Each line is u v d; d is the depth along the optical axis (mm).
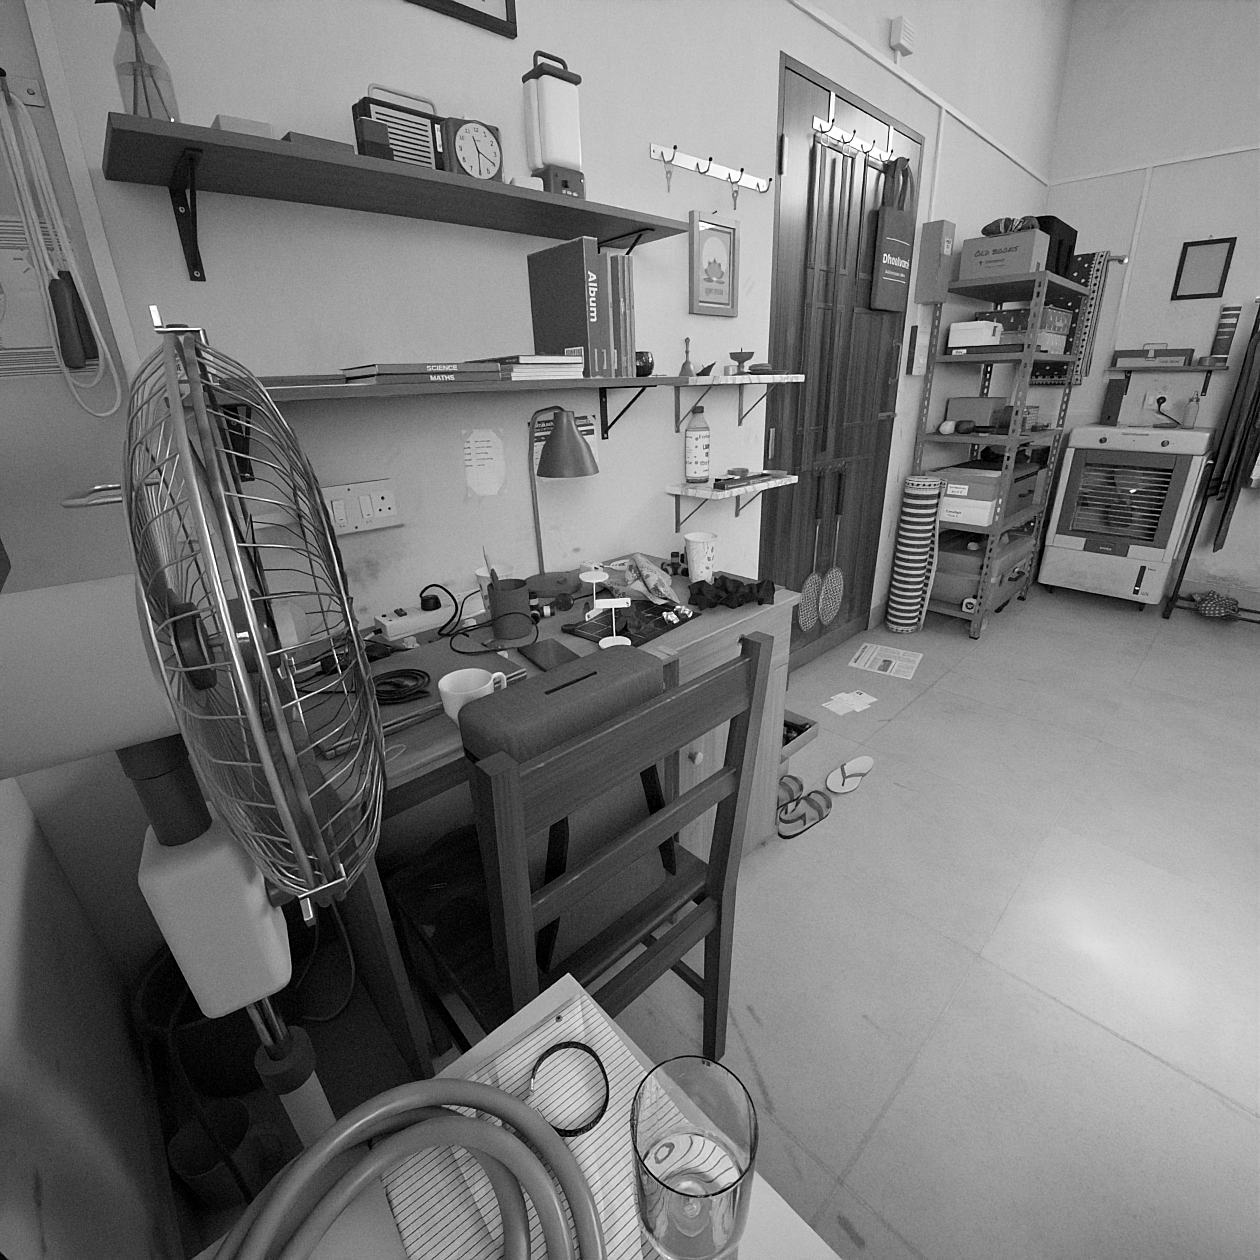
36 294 792
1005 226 2355
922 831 1658
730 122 1556
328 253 1023
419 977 1038
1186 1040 1085
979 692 2377
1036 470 3021
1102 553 3119
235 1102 948
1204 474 2978
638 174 1407
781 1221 350
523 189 1011
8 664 344
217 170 809
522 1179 357
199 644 420
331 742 783
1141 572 3007
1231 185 2670
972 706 2278
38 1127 556
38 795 939
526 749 671
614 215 1147
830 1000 1209
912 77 2045
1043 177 3093
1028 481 2965
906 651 2748
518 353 1322
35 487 846
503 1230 343
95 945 1002
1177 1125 955
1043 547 3556
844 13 1741
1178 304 2940
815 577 2506
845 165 1899
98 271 822
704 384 1545
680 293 1596
